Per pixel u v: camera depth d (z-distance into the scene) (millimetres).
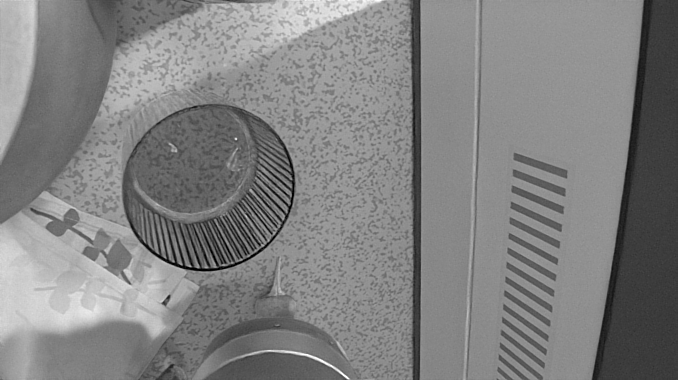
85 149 297
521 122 276
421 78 360
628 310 231
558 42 240
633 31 202
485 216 322
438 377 419
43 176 212
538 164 269
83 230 305
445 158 351
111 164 306
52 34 182
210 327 368
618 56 211
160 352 357
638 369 230
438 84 342
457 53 316
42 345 310
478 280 342
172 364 344
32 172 203
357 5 340
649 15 194
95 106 222
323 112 354
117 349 334
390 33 356
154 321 343
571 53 235
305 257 383
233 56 317
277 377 170
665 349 215
